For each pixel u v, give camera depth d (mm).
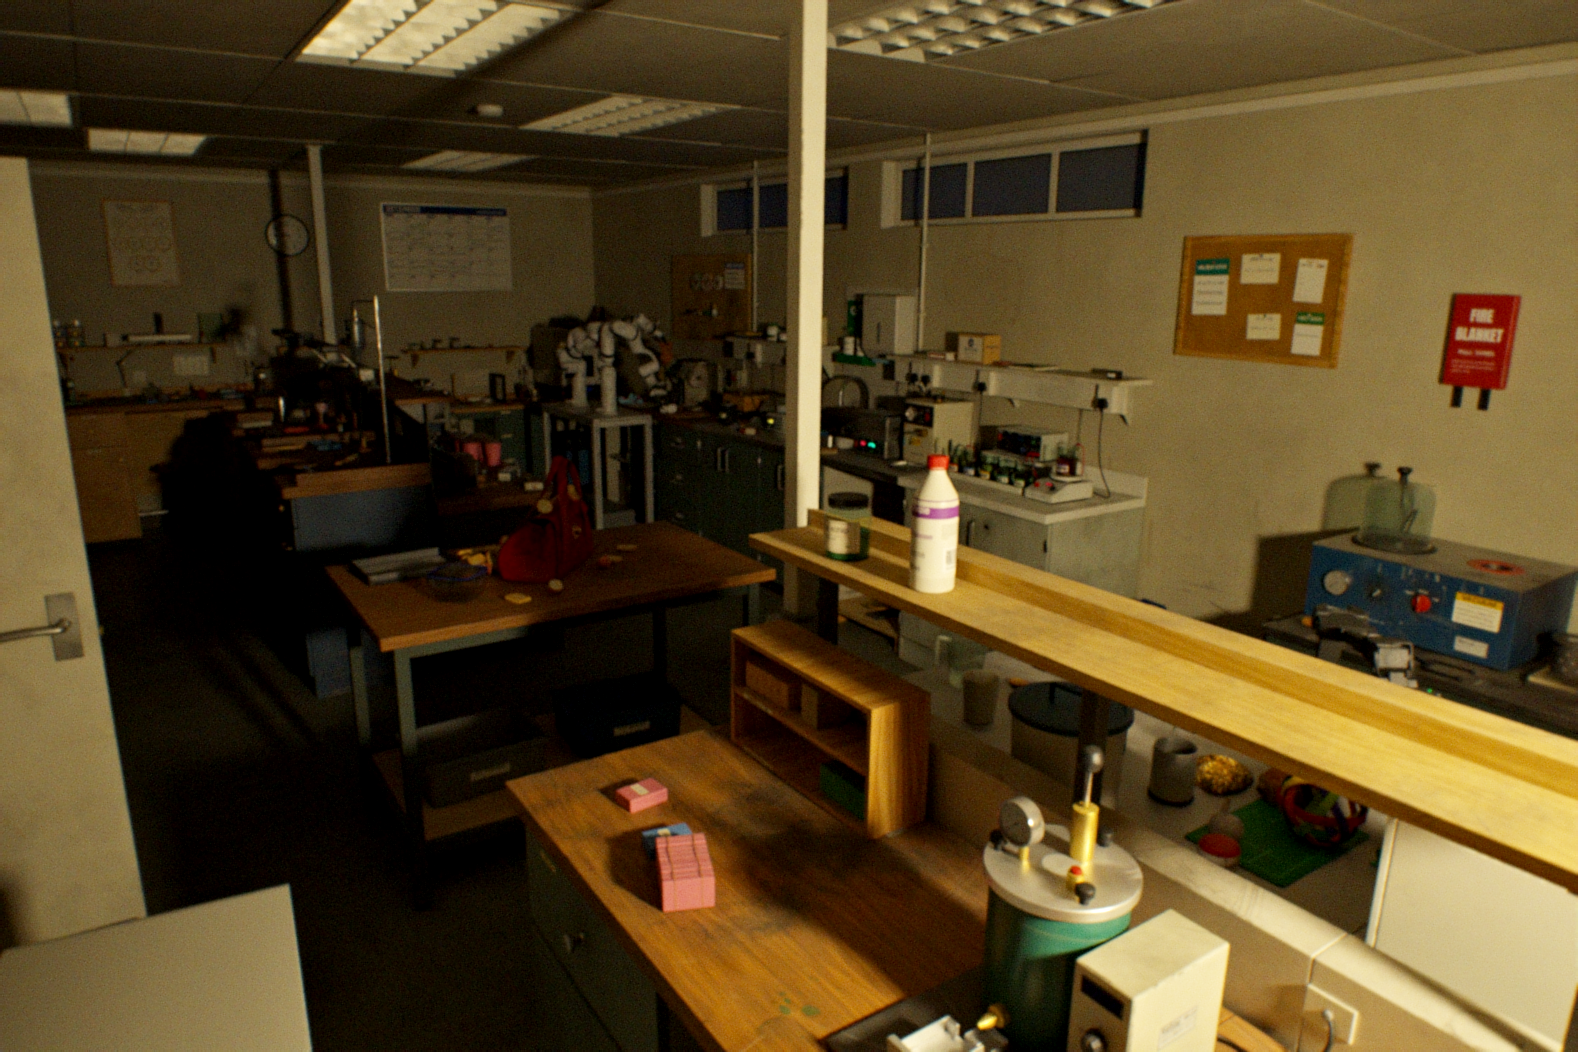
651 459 6666
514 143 5627
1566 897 1082
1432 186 3226
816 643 1904
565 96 4102
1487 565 3006
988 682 2152
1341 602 3168
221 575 6115
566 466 3206
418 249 7869
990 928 1229
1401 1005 1110
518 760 3236
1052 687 1791
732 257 6775
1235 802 1804
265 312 7376
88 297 6756
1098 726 1468
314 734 4039
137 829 3326
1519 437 3111
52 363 2187
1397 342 3379
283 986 1343
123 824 2452
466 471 4573
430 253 7925
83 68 3502
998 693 2272
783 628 1983
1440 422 3298
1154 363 4186
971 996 1297
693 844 1564
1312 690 1191
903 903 1507
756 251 6544
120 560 6401
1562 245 2951
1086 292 4428
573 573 3276
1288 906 1288
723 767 1919
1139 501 4279
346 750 3909
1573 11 2538
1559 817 943
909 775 1696
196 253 7056
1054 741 1693
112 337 6777
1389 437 3440
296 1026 1271
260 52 3268
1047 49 3144
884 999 1305
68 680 2326
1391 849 1240
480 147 5820
